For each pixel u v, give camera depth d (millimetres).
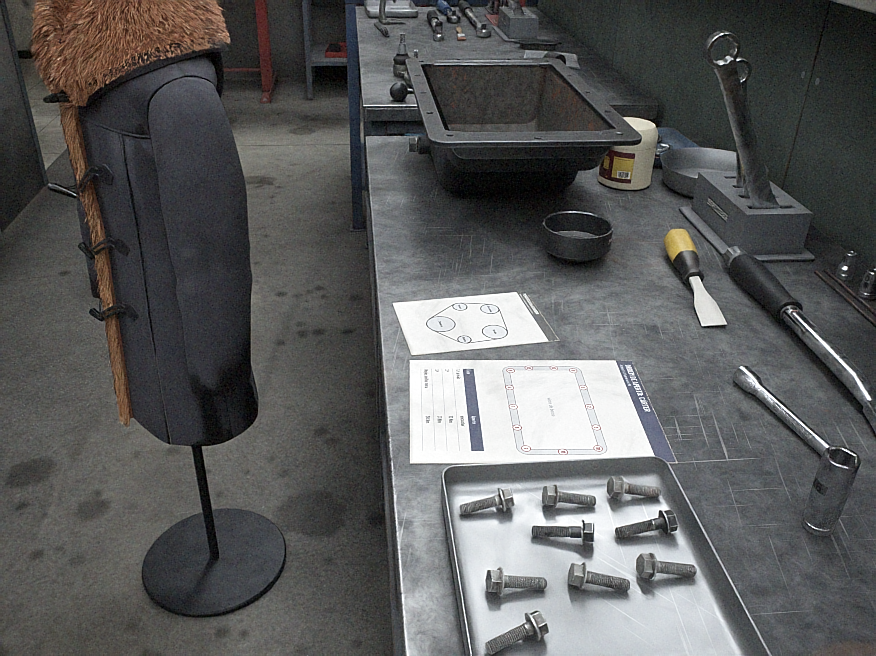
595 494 586
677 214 1066
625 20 1780
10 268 2702
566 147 942
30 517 1694
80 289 2582
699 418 673
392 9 2466
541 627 466
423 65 1228
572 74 1184
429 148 1204
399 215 1044
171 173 1001
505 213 1057
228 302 1104
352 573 1579
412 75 1158
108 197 1106
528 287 874
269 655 1413
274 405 2057
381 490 1691
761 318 825
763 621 493
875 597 511
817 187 1062
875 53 936
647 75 1659
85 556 1603
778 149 1157
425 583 514
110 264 1190
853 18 975
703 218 1032
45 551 1613
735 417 675
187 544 1620
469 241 977
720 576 504
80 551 1614
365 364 2233
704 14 1383
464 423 659
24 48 5358
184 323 1102
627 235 1003
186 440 1259
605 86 1673
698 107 1419
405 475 603
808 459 629
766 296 826
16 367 2185
